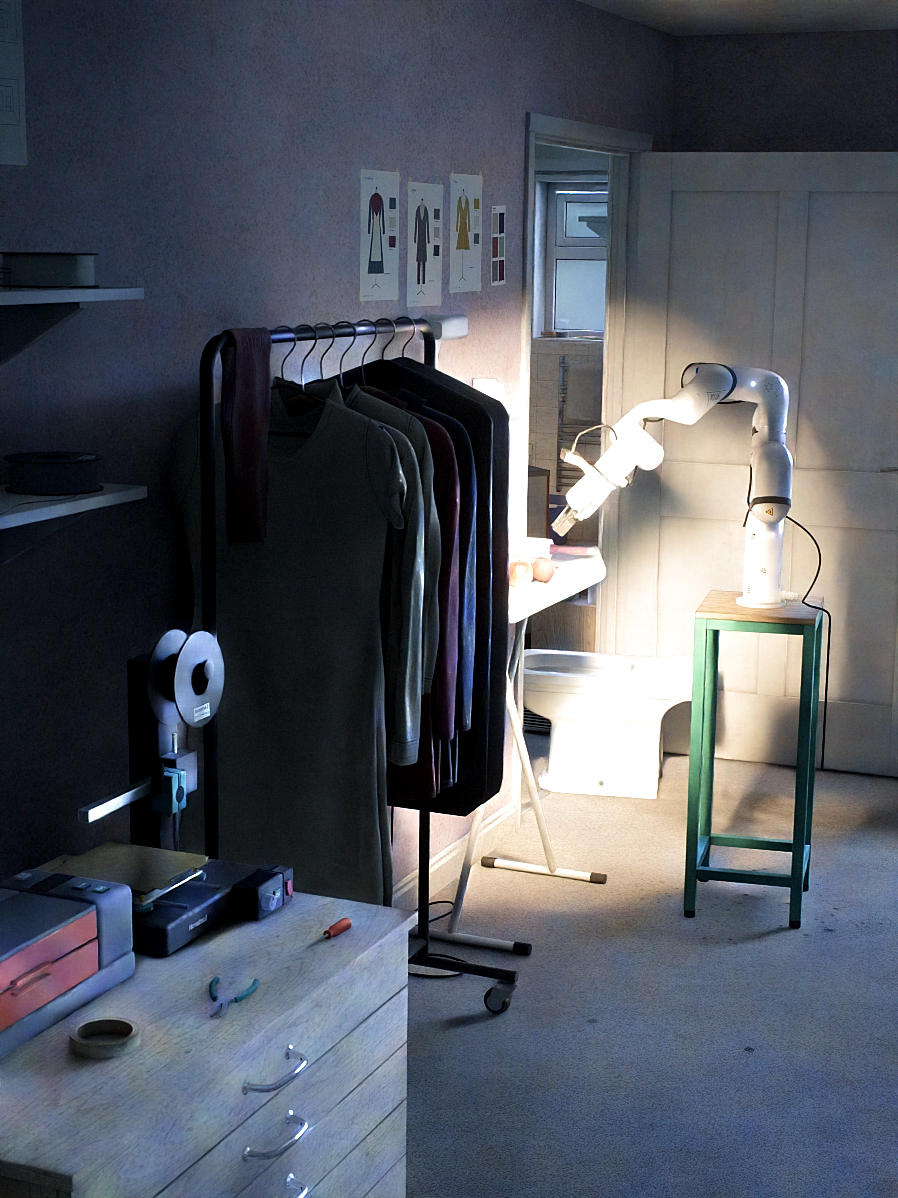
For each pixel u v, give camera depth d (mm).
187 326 3683
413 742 3599
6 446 3184
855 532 6135
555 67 5392
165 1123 2458
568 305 11107
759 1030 4213
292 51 3972
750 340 6144
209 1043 2619
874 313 5995
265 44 3865
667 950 4682
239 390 3299
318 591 3512
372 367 3869
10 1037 2556
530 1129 3729
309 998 2793
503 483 3901
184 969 2883
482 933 4780
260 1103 2703
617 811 5820
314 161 4104
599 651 6545
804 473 6145
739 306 6137
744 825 5698
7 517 2839
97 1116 2398
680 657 6125
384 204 4441
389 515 3448
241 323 3875
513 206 5189
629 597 6421
